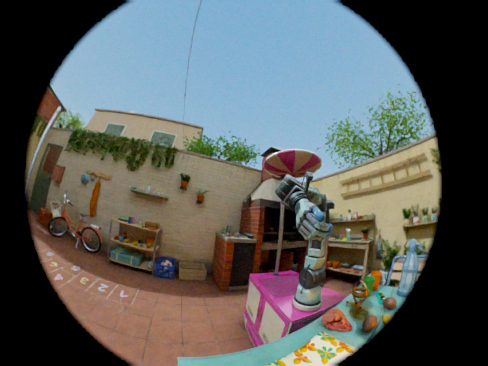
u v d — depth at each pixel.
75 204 1.486
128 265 1.428
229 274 1.665
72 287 0.425
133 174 2.154
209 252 2.331
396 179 1.210
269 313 0.581
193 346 0.500
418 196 0.757
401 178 1.086
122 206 1.941
